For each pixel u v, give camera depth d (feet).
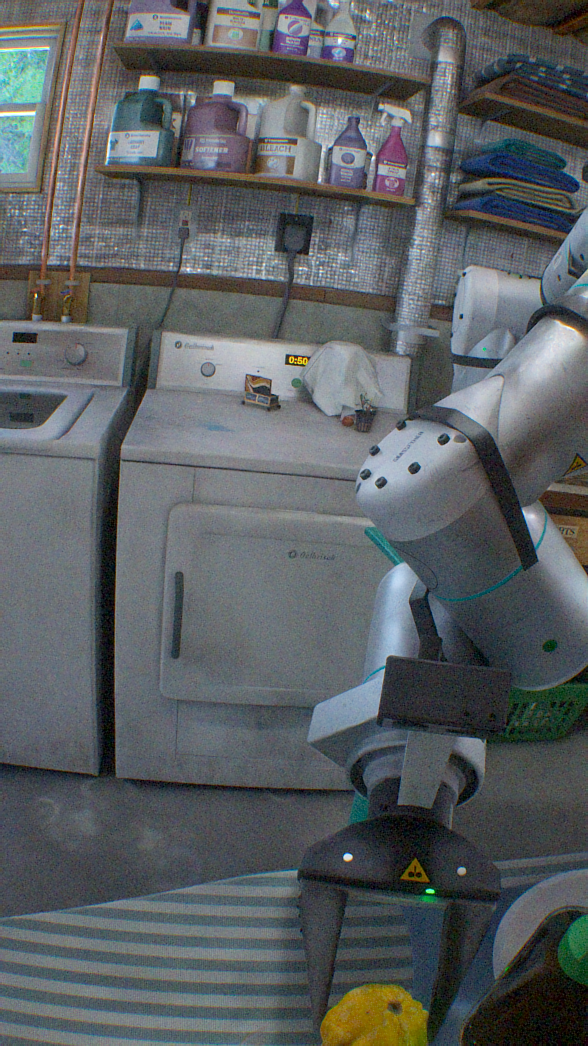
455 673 1.180
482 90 5.819
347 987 1.476
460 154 6.638
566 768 6.697
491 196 6.036
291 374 6.378
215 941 1.569
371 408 5.619
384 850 1.382
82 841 5.178
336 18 5.292
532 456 1.430
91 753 5.683
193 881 4.996
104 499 5.249
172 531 4.827
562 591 1.538
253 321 6.881
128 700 5.487
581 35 5.946
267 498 4.908
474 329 2.942
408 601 1.641
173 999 1.386
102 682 5.891
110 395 5.863
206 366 6.205
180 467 4.769
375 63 6.182
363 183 6.034
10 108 6.182
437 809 1.431
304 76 5.900
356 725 1.528
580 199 6.883
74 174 6.425
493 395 1.483
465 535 1.427
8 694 5.391
